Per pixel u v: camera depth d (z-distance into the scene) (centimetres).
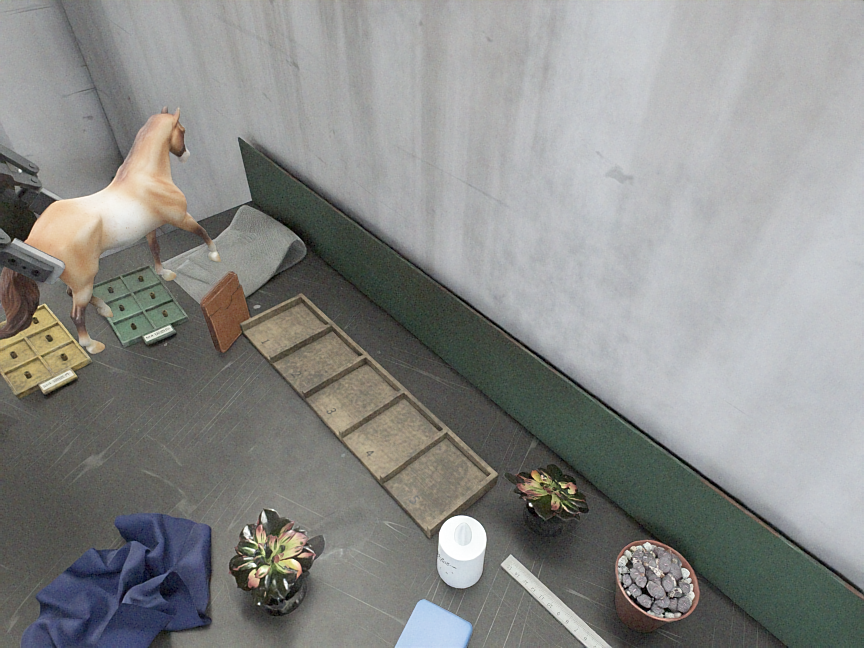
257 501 65.0
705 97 40.3
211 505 64.6
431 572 59.5
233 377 77.7
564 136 50.7
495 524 63.2
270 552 52.9
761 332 45.1
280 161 96.9
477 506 64.7
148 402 74.7
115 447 69.9
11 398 75.0
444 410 74.1
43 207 51.4
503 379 71.0
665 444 58.4
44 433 71.3
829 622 50.0
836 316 40.4
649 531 62.9
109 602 57.2
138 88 137.7
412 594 58.0
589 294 56.9
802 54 35.1
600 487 65.9
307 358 79.1
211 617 56.4
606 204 50.6
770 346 45.1
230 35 89.9
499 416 73.5
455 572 56.2
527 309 65.2
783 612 53.5
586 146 49.4
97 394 75.5
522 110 52.9
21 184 49.6
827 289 40.0
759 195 40.6
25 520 63.4
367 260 84.0
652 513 61.1
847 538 47.8
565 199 53.8
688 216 45.3
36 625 52.8
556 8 45.8
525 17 48.3
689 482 54.9
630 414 60.3
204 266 93.4
